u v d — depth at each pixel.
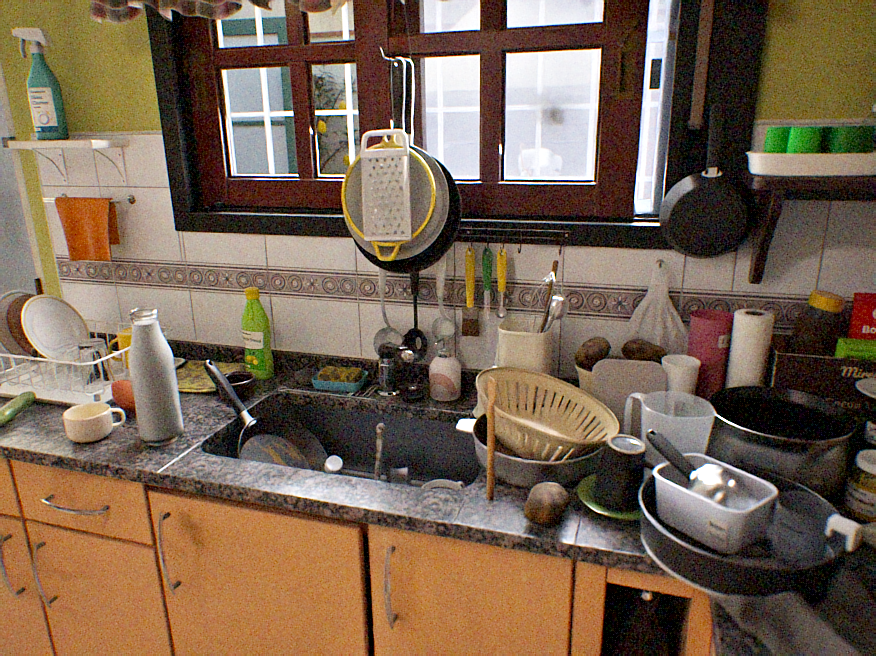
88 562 1.406
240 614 1.308
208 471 1.238
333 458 1.240
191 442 1.353
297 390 1.606
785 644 0.795
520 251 1.446
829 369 1.201
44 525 1.418
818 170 1.089
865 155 1.063
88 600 1.444
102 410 1.408
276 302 1.715
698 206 1.274
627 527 1.044
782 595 0.835
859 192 1.227
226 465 1.258
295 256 1.657
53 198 1.770
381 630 1.204
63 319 1.754
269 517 1.208
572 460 1.127
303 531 1.193
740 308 1.366
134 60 1.645
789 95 1.237
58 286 1.943
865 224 1.253
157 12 1.565
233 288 1.743
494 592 1.101
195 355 1.823
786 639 0.808
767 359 1.250
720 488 0.936
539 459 1.185
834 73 1.205
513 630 1.112
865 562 0.952
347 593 1.204
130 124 1.703
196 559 1.301
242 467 1.250
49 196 1.845
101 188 1.782
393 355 1.541
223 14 1.415
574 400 1.312
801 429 1.222
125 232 1.800
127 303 1.871
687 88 1.268
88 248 1.784
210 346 1.798
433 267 1.551
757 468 1.068
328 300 1.667
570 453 1.148
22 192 1.886
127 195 1.762
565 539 1.017
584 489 1.122
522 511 1.092
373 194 1.352
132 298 1.860
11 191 2.964
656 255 1.388
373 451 1.571
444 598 1.138
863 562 0.952
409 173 1.320
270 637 1.300
